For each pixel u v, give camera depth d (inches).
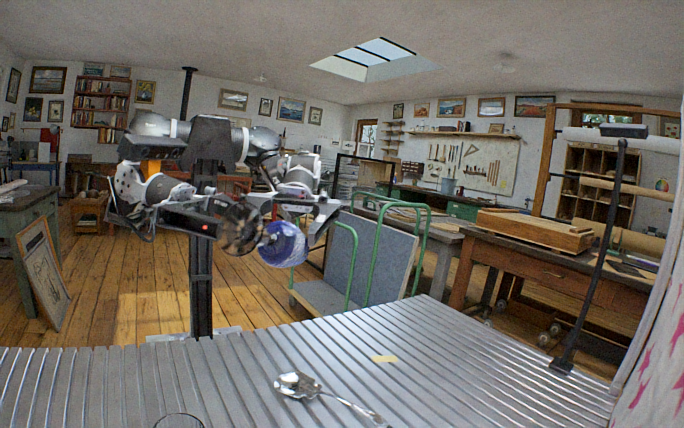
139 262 101.83
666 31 49.61
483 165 183.33
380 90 223.70
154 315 70.72
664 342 10.85
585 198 114.20
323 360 24.80
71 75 164.56
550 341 62.19
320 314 74.66
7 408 9.81
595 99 123.17
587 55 89.78
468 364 25.45
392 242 75.07
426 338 29.93
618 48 74.45
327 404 19.38
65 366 16.09
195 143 27.45
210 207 17.77
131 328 62.54
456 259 166.58
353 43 137.28
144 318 68.18
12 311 50.67
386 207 58.41
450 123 205.80
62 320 55.47
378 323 32.87
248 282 102.83
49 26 98.22
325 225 18.39
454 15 93.05
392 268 73.79
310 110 281.75
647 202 103.18
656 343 13.54
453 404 19.99
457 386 22.37
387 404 19.96
